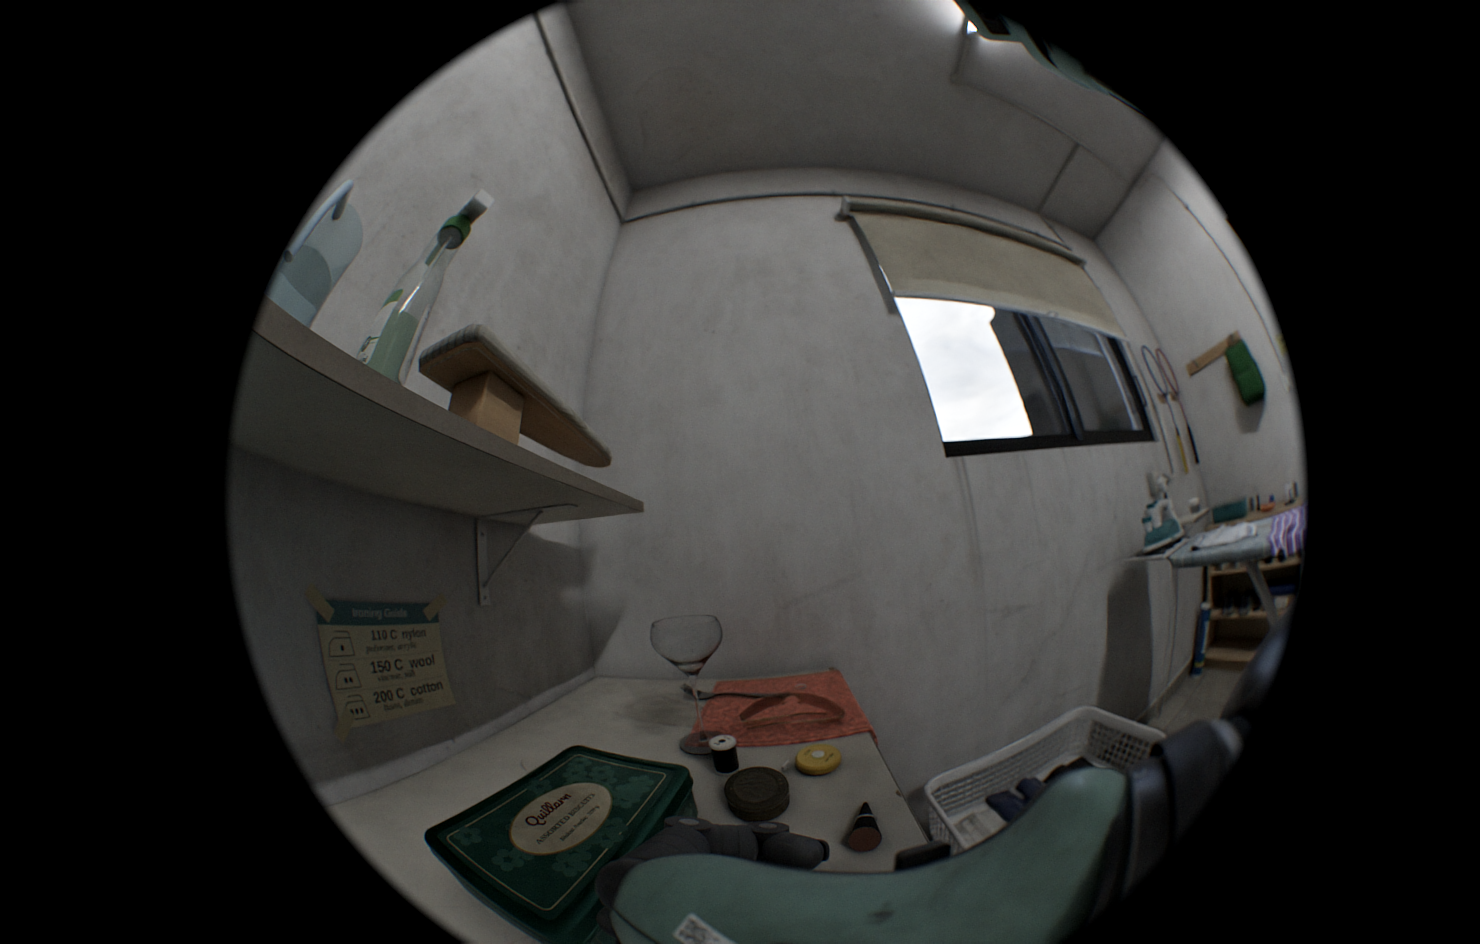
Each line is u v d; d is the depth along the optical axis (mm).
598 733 363
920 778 560
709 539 695
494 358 212
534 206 424
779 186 942
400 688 169
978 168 808
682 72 419
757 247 857
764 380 759
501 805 114
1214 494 541
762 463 721
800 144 849
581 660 606
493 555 417
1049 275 793
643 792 181
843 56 354
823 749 301
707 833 88
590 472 735
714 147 838
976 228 842
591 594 681
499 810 107
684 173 956
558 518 480
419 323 116
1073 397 761
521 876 54
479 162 201
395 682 165
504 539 450
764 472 717
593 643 659
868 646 639
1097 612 603
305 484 85
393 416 103
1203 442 600
